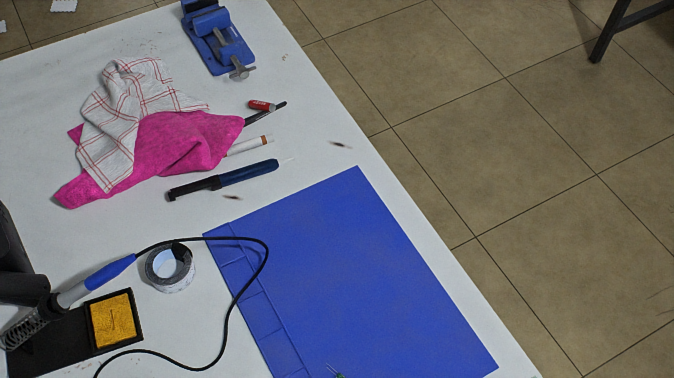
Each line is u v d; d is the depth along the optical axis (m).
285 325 0.802
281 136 0.972
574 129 1.996
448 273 0.849
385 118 2.006
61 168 0.932
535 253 1.748
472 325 0.809
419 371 0.772
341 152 0.957
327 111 1.002
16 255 0.777
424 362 0.779
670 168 1.918
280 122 0.988
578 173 1.901
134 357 0.778
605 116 2.028
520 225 1.797
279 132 0.977
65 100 1.005
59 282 0.831
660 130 2.000
